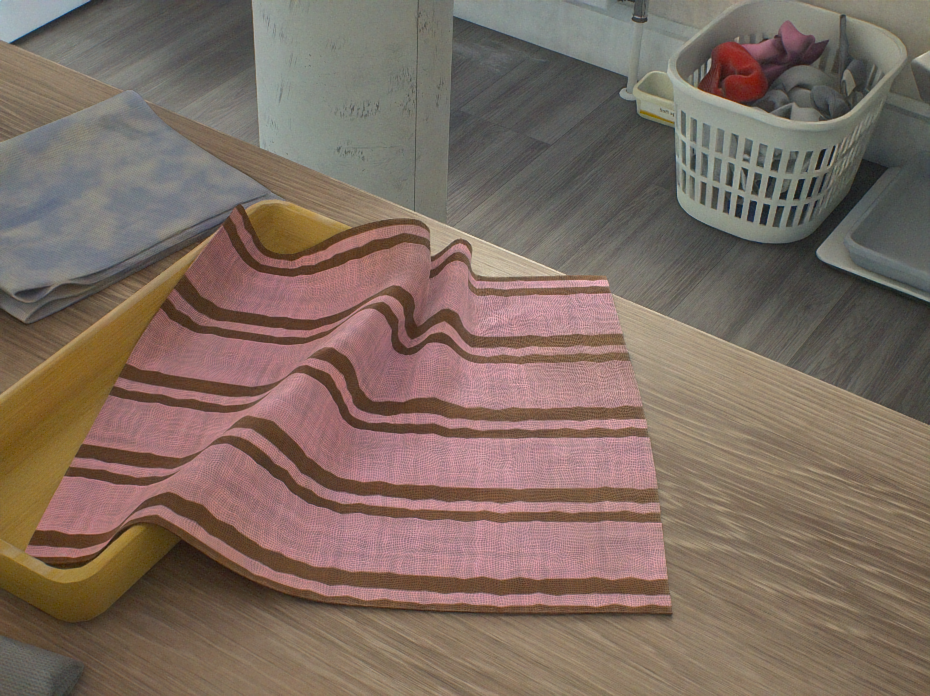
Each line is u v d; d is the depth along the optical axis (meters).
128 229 0.760
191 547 0.610
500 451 0.656
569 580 0.602
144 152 0.812
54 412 0.654
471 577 0.602
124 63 2.702
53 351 0.697
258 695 0.557
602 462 0.653
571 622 0.588
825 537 0.627
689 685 0.568
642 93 2.585
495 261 0.760
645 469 0.651
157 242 0.752
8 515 0.615
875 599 0.602
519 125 2.594
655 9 2.645
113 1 2.871
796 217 2.314
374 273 0.711
